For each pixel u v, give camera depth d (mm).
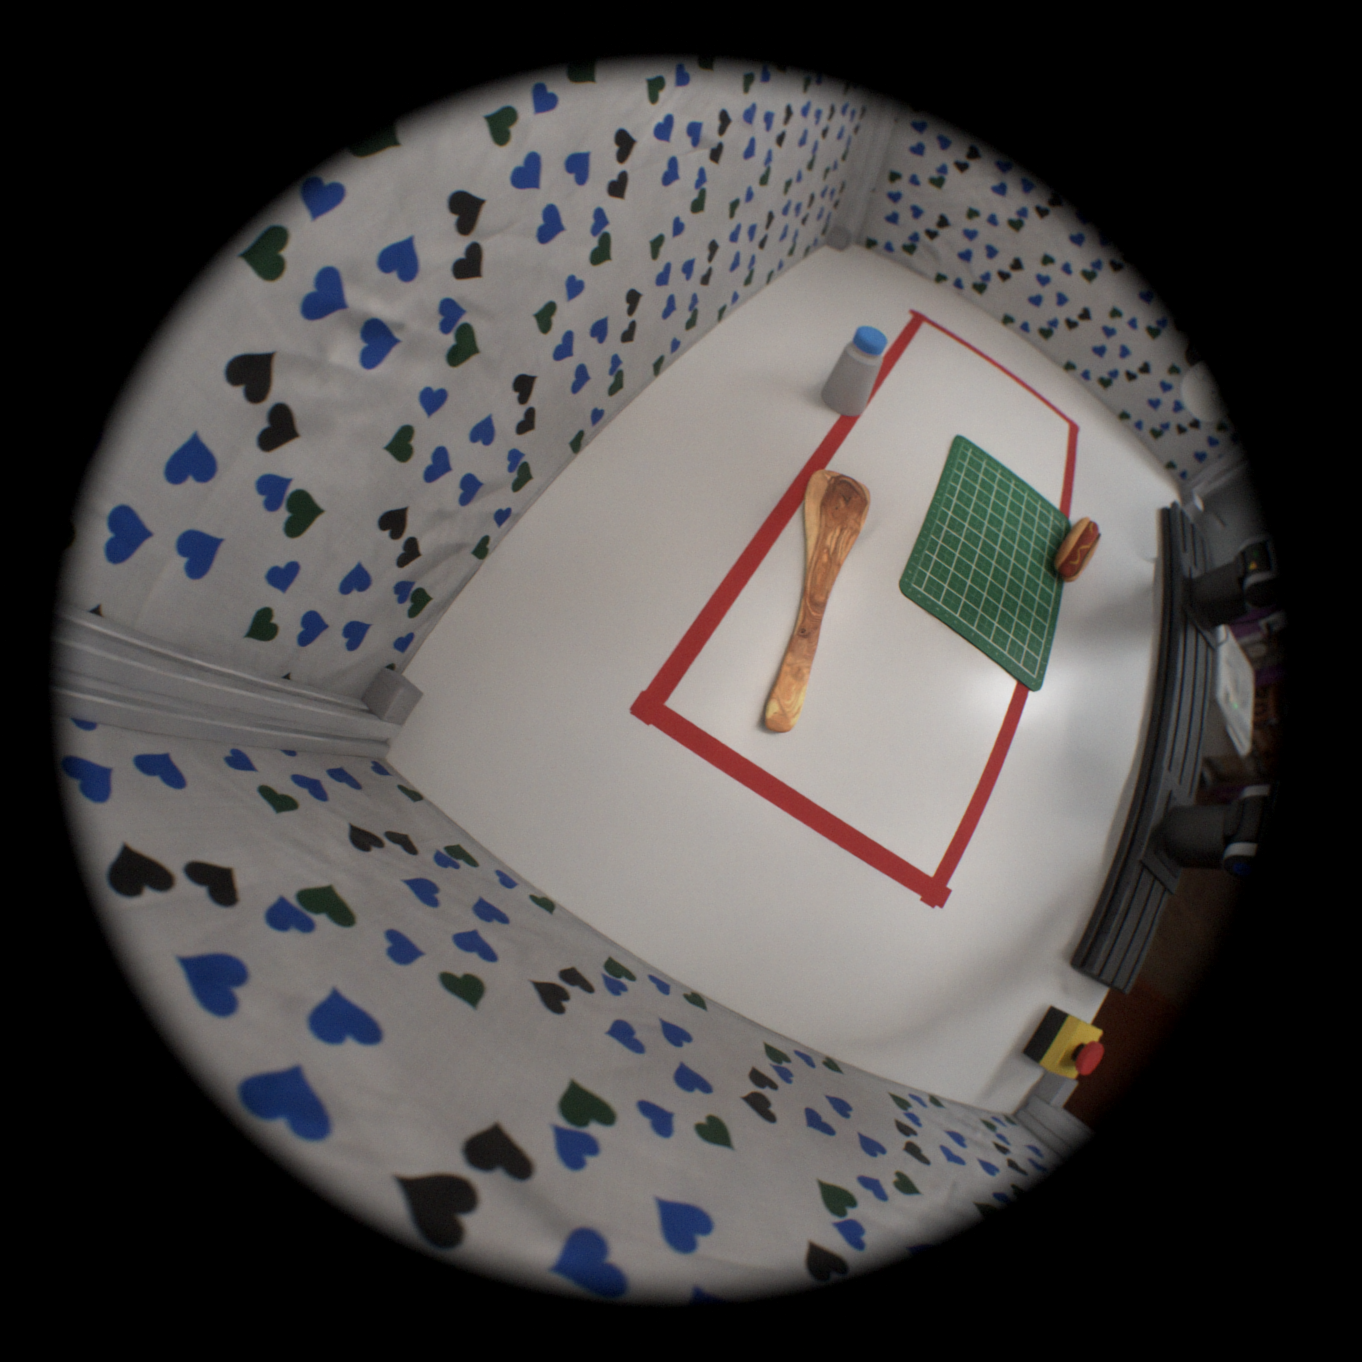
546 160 158
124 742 111
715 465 443
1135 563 439
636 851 361
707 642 401
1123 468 483
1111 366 445
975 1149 198
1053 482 461
